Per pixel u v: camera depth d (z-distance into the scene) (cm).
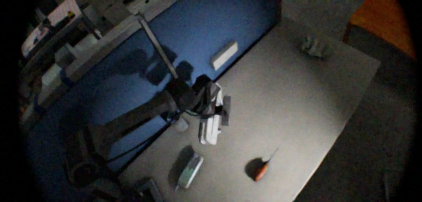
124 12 299.6
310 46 85.7
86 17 257.3
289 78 83.0
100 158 35.3
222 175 67.5
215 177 67.7
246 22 88.7
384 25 135.8
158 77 69.1
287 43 94.6
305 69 83.6
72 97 49.9
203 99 51.2
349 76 76.2
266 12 95.9
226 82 90.3
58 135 51.7
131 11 321.2
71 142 35.6
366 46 167.9
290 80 82.3
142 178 73.8
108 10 279.7
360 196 107.5
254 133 73.2
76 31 311.8
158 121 81.6
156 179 72.3
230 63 97.2
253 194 61.6
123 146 74.3
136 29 53.7
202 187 66.8
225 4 73.4
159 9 55.4
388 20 137.7
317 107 72.6
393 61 151.6
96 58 49.5
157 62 65.4
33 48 163.2
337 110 69.8
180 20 63.0
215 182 66.7
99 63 51.1
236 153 70.6
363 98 142.0
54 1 244.3
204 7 67.1
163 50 65.1
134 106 68.1
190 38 70.1
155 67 65.9
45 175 53.5
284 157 65.7
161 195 68.4
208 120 56.2
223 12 74.9
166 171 73.2
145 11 53.2
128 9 301.8
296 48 91.4
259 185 62.7
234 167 68.0
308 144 66.0
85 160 33.1
